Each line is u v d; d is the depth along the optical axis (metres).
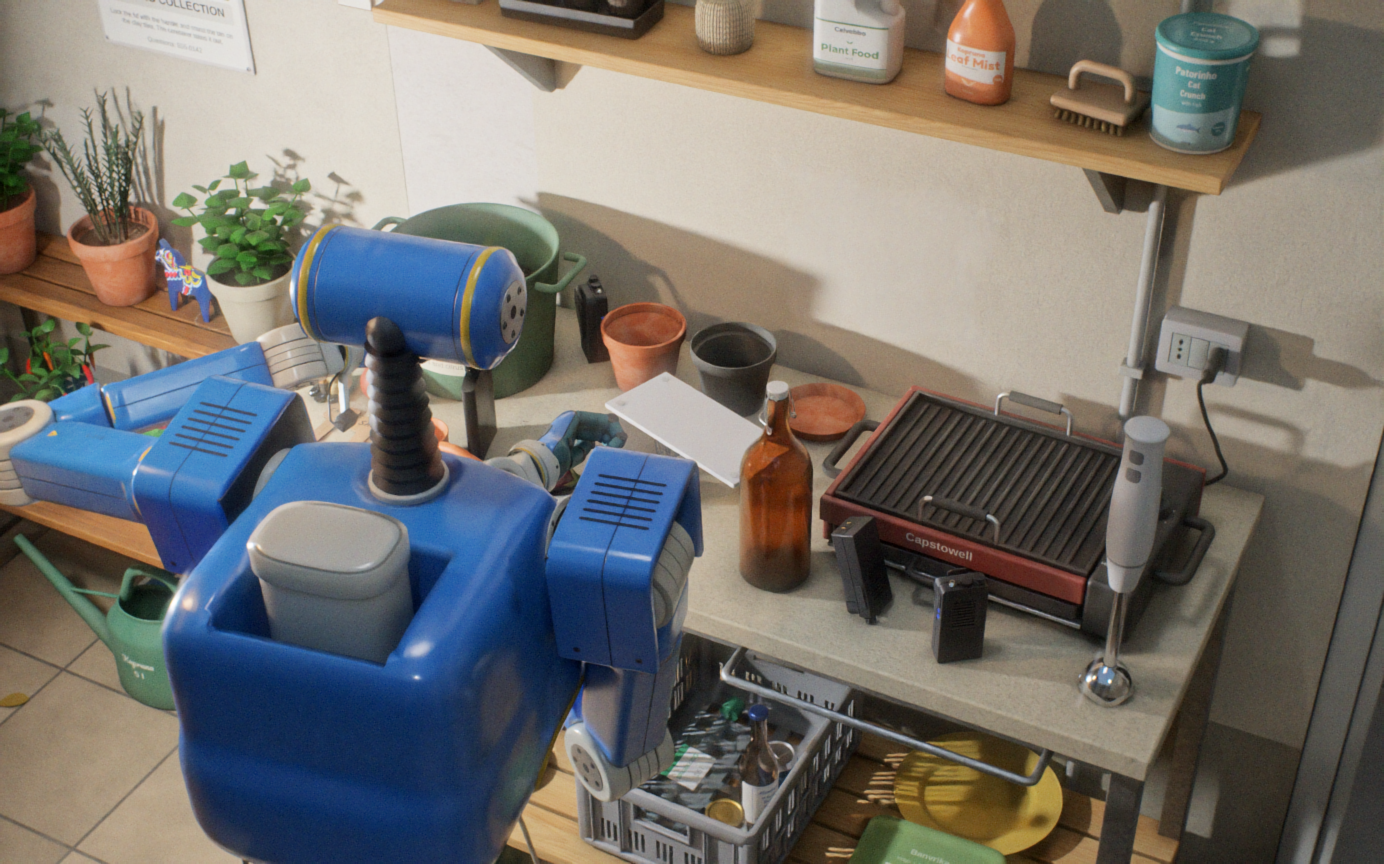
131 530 3.118
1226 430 2.438
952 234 2.478
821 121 2.481
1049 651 2.211
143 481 1.825
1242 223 2.268
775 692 2.242
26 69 3.204
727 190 2.618
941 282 2.528
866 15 2.213
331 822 1.688
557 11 2.413
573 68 2.633
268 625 1.766
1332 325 2.284
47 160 3.311
